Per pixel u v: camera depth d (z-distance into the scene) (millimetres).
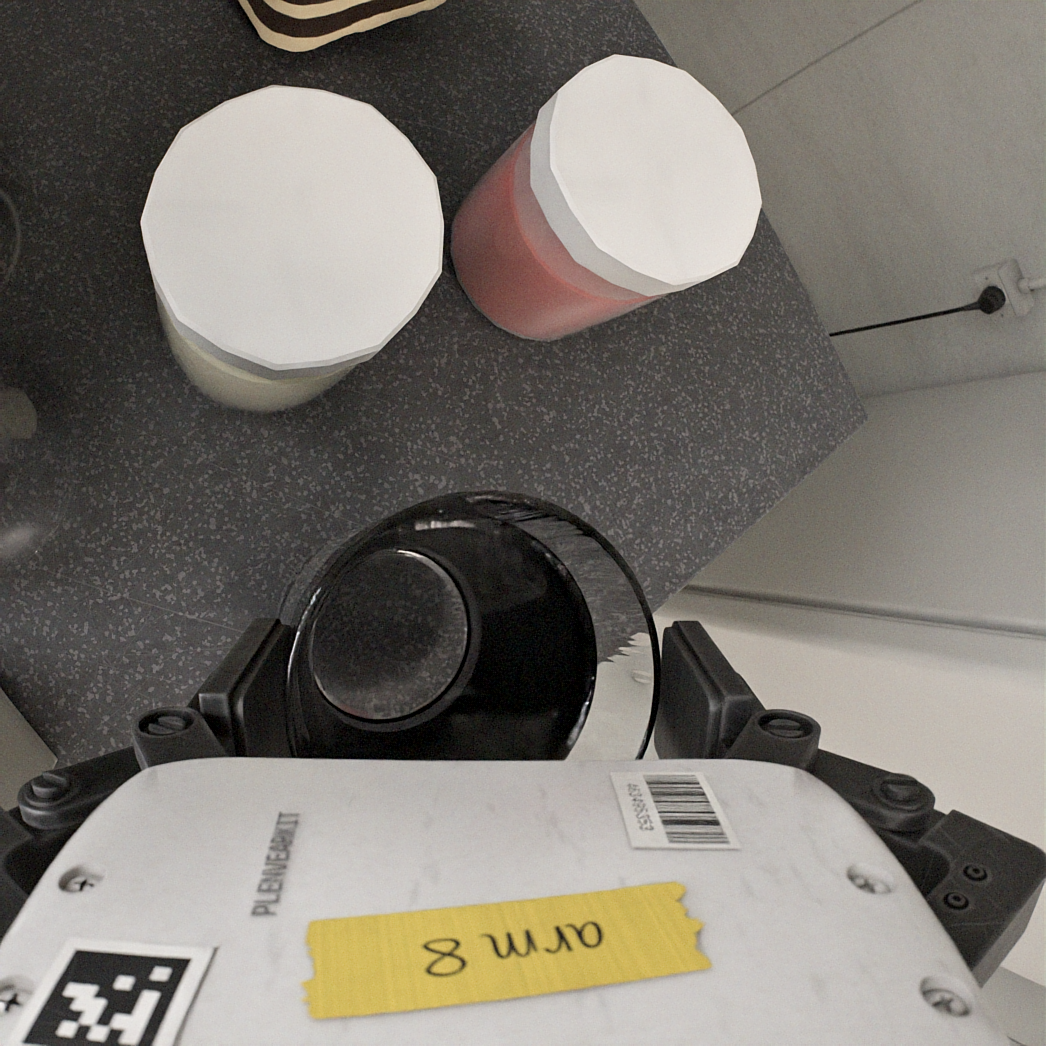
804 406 344
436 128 275
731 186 217
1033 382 954
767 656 864
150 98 234
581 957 61
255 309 167
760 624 855
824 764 122
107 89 228
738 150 218
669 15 1135
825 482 1087
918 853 103
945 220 990
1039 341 974
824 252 1216
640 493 310
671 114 209
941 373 1164
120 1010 52
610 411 304
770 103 1106
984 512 770
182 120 239
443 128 276
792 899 70
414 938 63
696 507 320
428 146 274
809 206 1181
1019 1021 781
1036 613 588
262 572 254
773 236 337
